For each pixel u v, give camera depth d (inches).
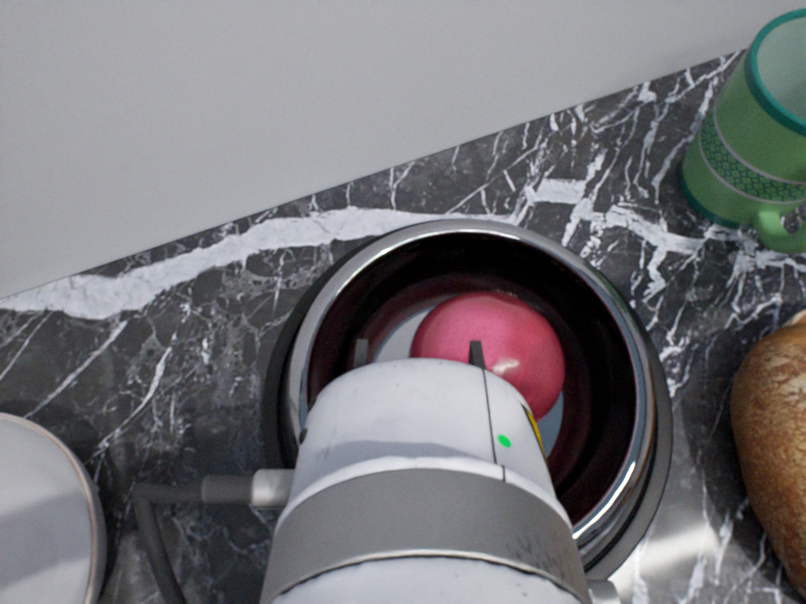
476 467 4.78
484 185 15.86
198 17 9.95
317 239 15.47
